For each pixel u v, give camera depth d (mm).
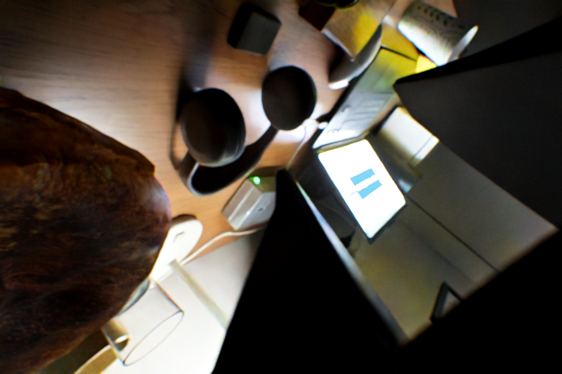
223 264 811
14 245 166
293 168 820
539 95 66
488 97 76
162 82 343
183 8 305
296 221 64
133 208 185
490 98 76
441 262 1559
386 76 815
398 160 1080
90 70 281
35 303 224
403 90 103
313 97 445
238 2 346
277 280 51
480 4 1444
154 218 204
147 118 360
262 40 388
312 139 780
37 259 184
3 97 140
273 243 62
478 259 1570
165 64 331
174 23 308
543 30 67
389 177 1072
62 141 152
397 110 1156
